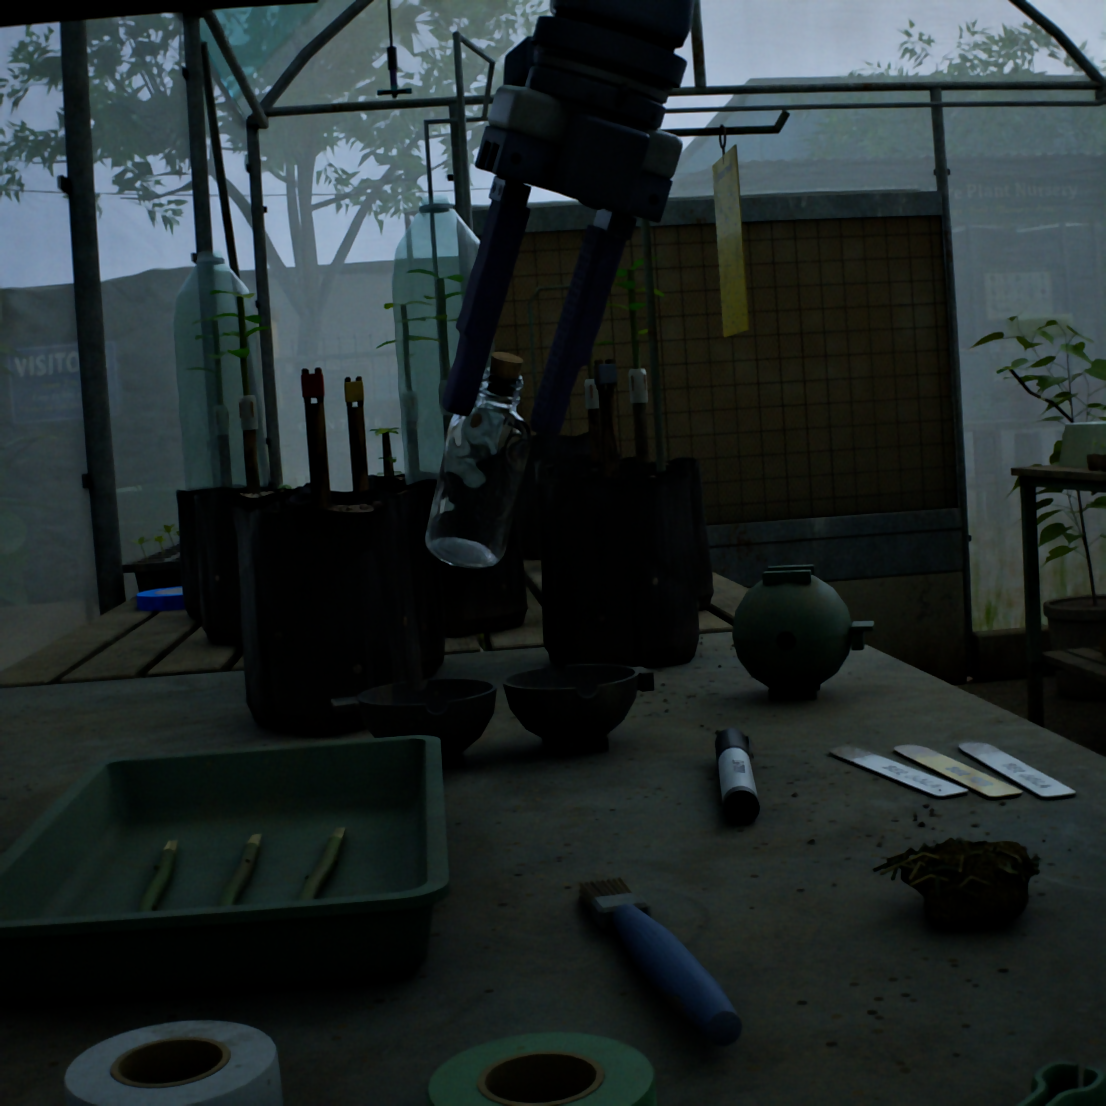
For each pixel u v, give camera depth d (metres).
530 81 0.619
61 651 1.436
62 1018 0.476
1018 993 0.445
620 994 0.473
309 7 4.290
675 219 4.711
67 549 1.986
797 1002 0.455
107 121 2.408
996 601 4.984
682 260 4.735
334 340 4.705
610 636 1.099
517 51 0.691
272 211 4.657
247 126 4.592
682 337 4.754
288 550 0.923
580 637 1.108
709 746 0.831
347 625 0.927
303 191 4.661
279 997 0.488
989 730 0.817
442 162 4.696
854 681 0.999
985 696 4.675
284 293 4.680
